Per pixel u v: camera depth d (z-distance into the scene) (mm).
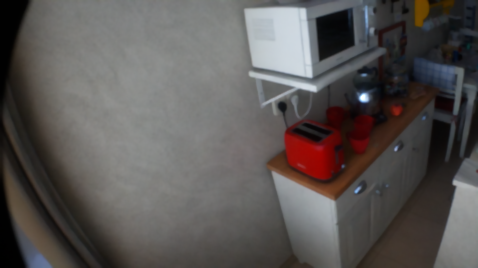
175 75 953
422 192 2426
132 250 936
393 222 2185
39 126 553
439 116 2617
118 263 881
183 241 1155
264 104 1338
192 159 1114
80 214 726
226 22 1060
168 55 905
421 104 1868
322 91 1689
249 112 1302
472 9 4301
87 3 588
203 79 1059
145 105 884
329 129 1365
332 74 1094
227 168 1281
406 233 2084
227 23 1065
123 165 858
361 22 1176
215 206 1273
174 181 1062
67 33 564
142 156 919
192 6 915
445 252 1311
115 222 858
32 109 519
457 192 1116
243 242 1485
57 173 634
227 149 1254
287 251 1847
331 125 1568
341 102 1875
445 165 2688
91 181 755
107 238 832
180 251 1149
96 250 780
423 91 1947
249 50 1198
